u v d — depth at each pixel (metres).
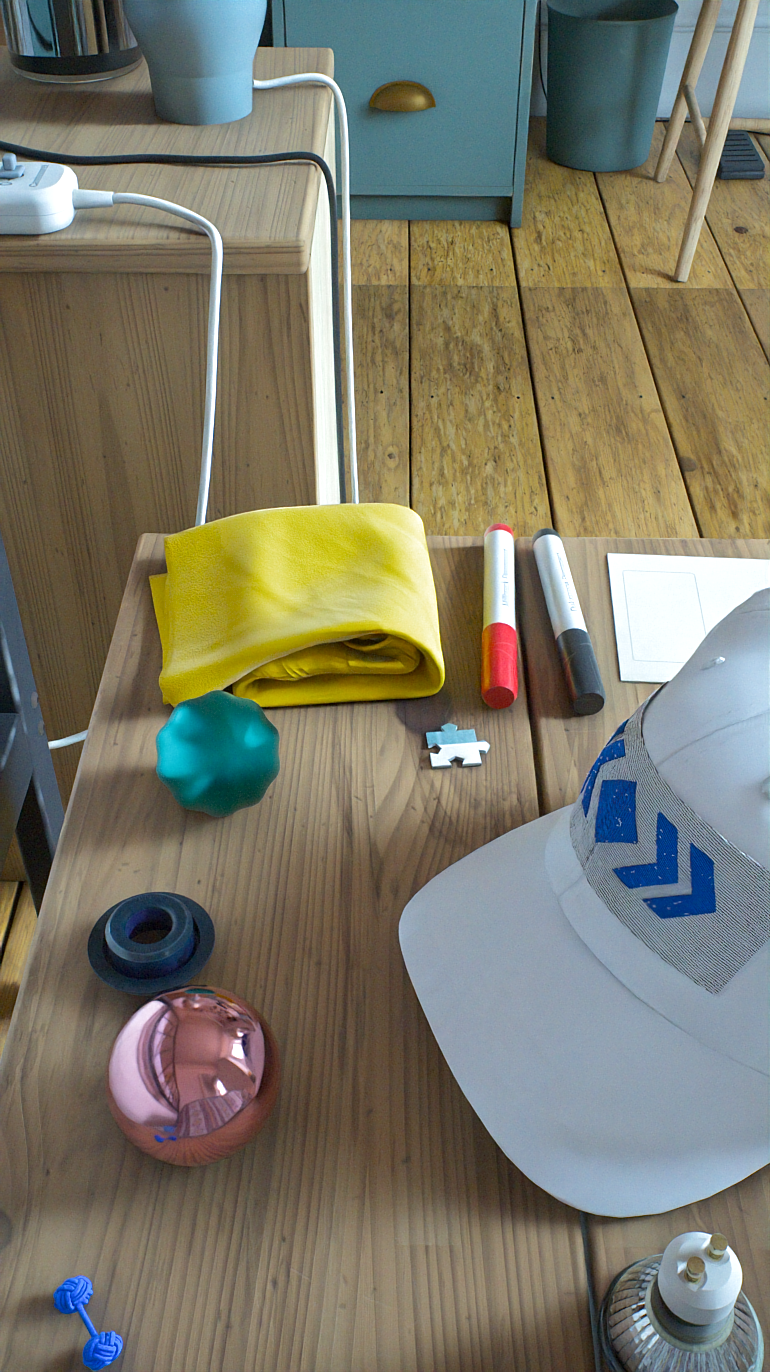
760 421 1.743
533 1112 0.432
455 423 1.733
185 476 0.854
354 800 0.577
